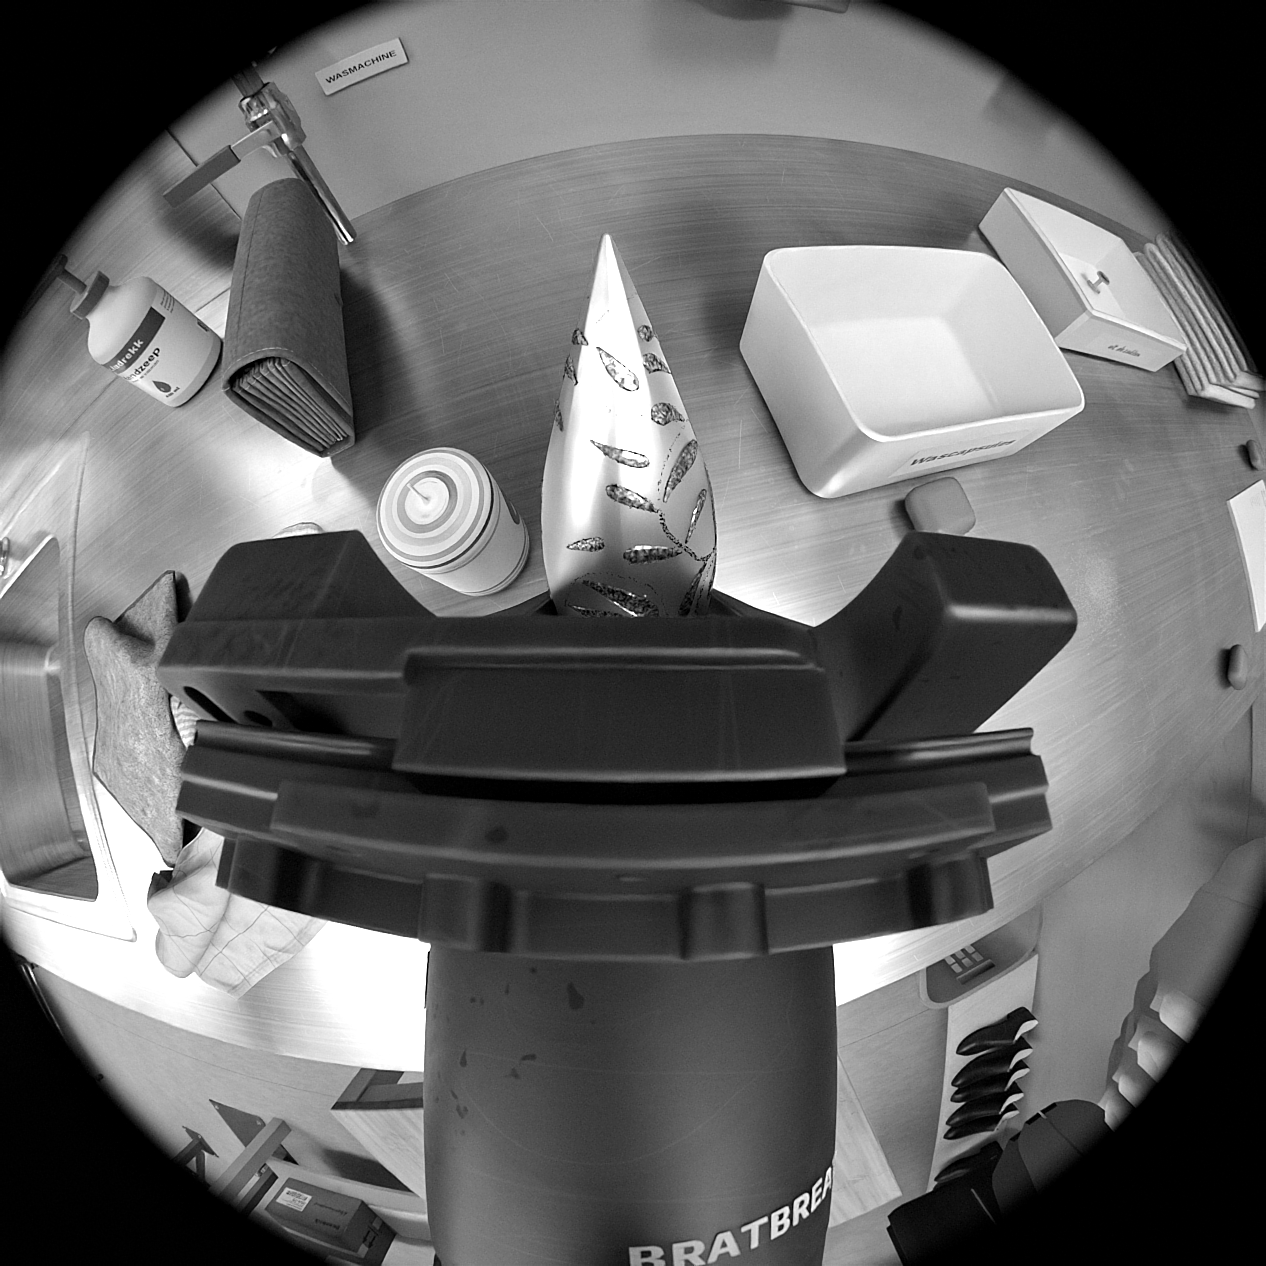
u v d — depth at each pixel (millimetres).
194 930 205
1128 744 227
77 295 124
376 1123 261
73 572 257
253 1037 227
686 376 250
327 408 210
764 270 178
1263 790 294
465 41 141
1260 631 225
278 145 146
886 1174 242
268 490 253
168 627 230
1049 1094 728
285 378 176
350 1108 265
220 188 171
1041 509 240
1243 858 257
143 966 231
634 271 257
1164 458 241
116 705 220
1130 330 196
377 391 255
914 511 229
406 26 112
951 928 224
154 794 224
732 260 256
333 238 226
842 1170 246
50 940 232
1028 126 182
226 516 253
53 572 308
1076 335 224
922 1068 1042
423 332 257
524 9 124
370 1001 229
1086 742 229
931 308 235
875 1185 241
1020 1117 832
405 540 172
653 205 262
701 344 251
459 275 260
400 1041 227
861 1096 1042
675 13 141
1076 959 794
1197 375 219
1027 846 226
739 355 251
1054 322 232
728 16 142
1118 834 223
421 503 172
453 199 268
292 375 175
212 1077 1072
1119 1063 239
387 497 173
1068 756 229
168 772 214
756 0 123
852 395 244
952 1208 601
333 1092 1076
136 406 266
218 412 260
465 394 253
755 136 268
